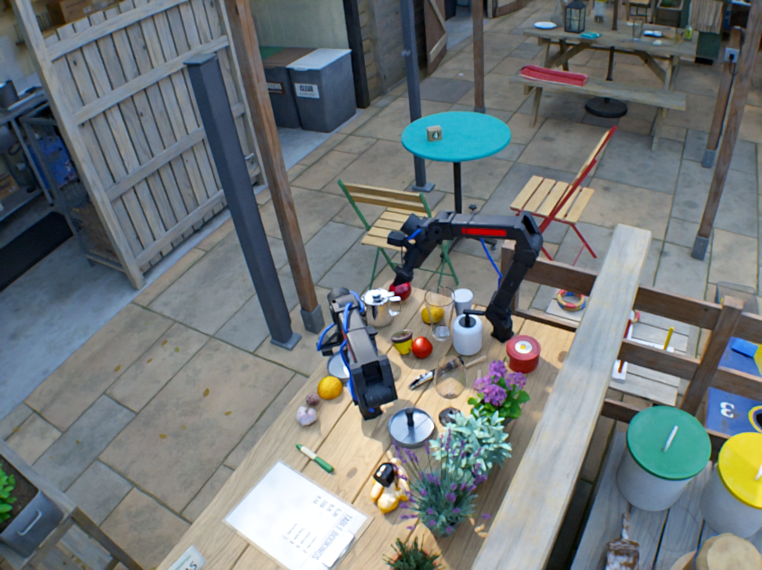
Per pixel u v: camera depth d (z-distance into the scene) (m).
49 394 2.784
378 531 1.279
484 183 3.933
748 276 2.954
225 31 3.414
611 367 1.078
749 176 3.755
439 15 5.611
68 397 2.756
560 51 4.923
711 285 2.931
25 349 3.075
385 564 1.215
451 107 4.997
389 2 4.961
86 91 2.708
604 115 4.601
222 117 2.074
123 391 2.760
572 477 0.908
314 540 1.269
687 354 2.586
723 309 1.482
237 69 3.600
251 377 2.763
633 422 1.561
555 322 1.859
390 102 5.222
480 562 0.816
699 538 1.575
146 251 3.373
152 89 3.092
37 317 3.297
